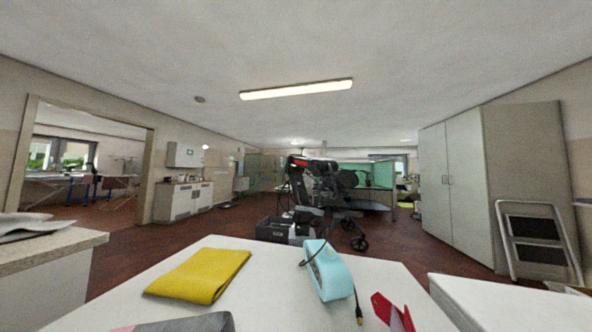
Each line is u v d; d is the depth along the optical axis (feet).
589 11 2.523
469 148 4.634
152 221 7.121
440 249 5.157
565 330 0.684
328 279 0.775
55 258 1.141
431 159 6.262
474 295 0.872
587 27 2.793
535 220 3.732
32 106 4.158
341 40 3.173
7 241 1.193
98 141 12.315
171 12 2.673
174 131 8.148
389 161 8.995
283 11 2.619
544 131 3.953
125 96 5.859
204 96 5.732
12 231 1.268
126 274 3.649
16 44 3.447
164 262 1.104
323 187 1.199
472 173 4.529
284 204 11.587
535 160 3.940
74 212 8.508
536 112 4.030
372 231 6.616
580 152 3.609
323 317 0.711
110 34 3.139
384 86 4.832
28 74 4.113
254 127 9.752
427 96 5.404
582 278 3.536
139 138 14.141
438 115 7.141
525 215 3.884
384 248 5.150
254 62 3.872
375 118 7.701
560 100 3.928
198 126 9.698
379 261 1.169
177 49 3.499
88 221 7.146
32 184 9.404
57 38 3.263
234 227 6.761
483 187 4.212
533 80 4.378
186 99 6.010
